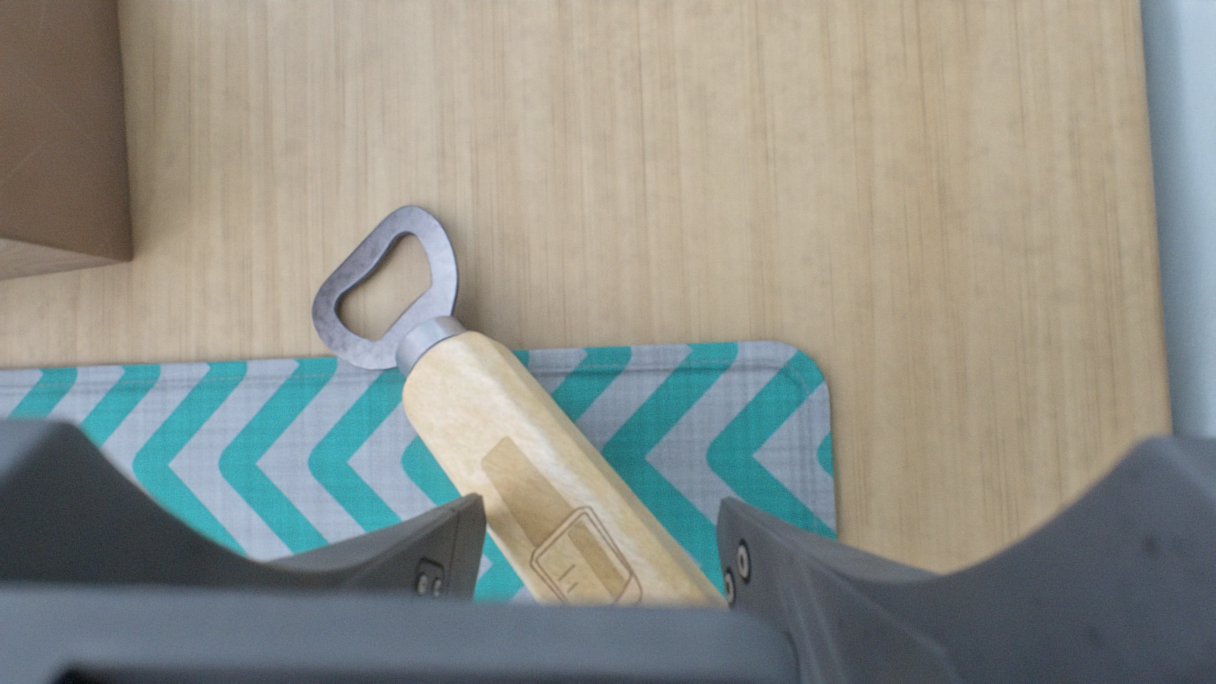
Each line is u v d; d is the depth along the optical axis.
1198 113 0.175
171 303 0.209
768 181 0.184
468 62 0.198
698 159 0.187
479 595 0.187
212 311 0.206
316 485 0.196
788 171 0.184
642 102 0.190
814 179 0.183
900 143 0.180
